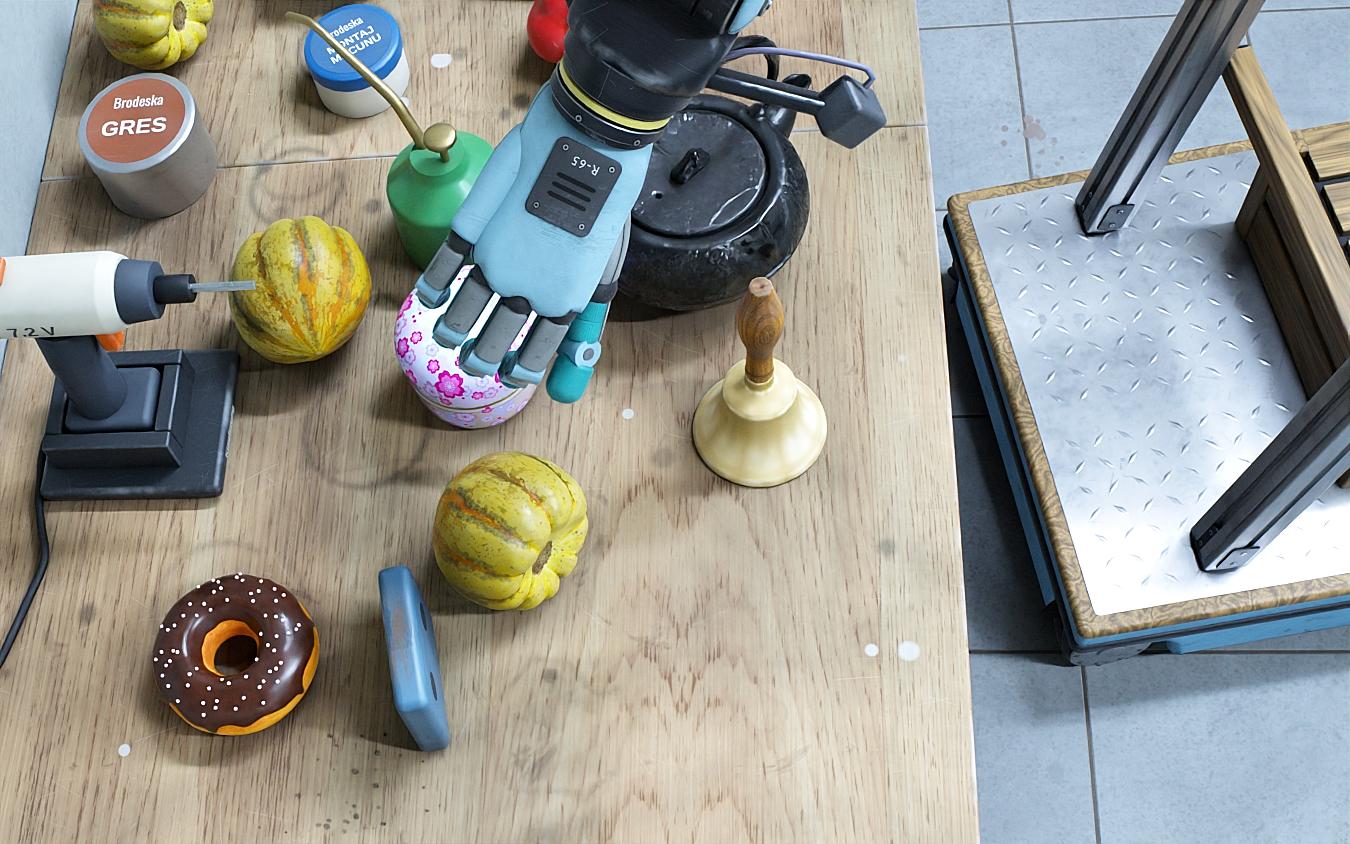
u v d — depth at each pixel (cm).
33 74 122.7
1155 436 167.9
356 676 100.6
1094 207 175.7
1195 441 166.7
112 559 108.0
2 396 115.6
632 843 92.5
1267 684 171.5
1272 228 166.7
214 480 106.9
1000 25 214.1
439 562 96.4
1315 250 144.5
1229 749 169.7
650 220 99.6
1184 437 167.2
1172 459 166.5
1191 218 177.3
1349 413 133.4
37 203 122.4
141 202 117.3
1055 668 177.6
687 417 102.8
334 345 106.8
